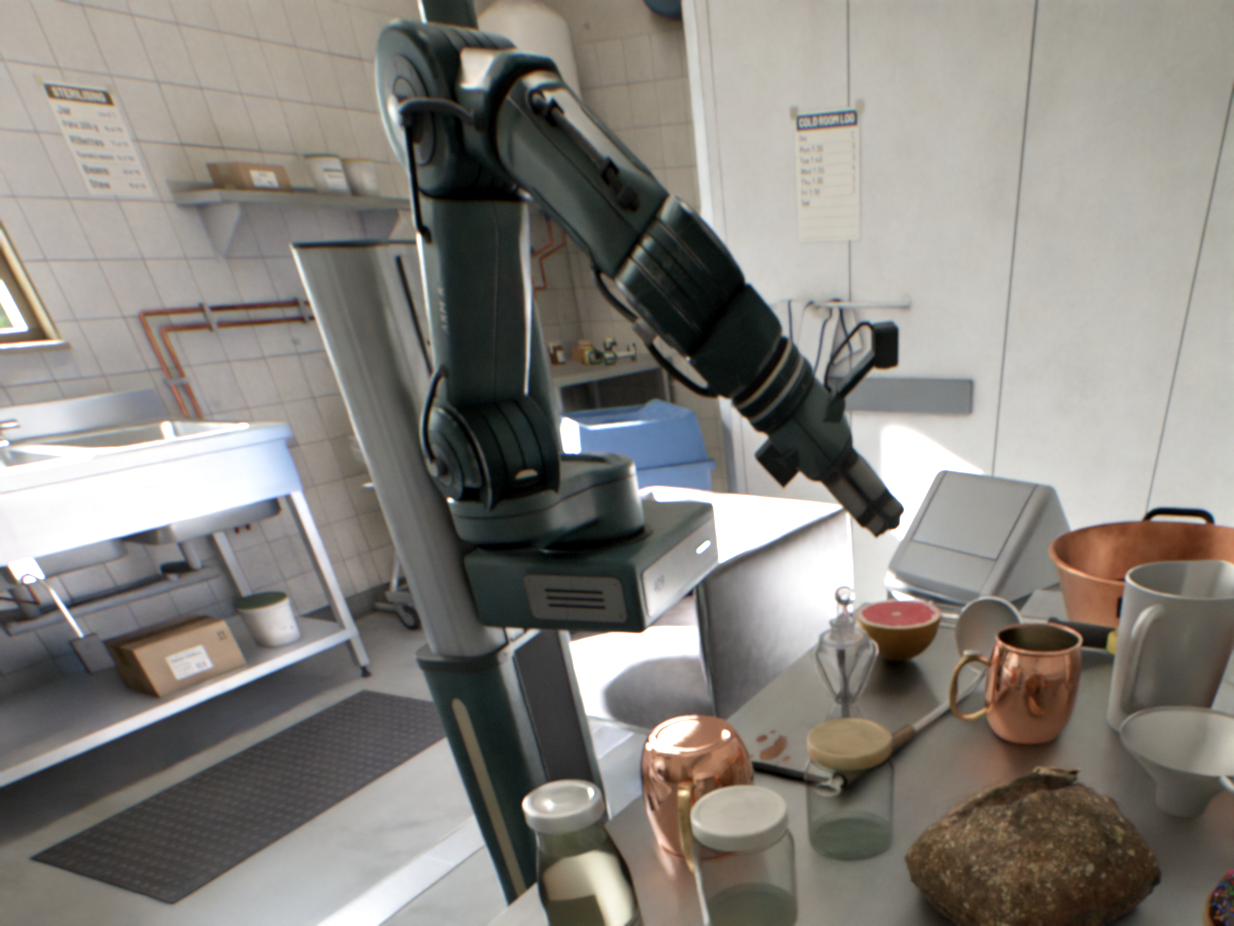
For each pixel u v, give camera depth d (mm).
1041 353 2491
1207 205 2152
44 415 2606
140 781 2605
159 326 2842
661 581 911
